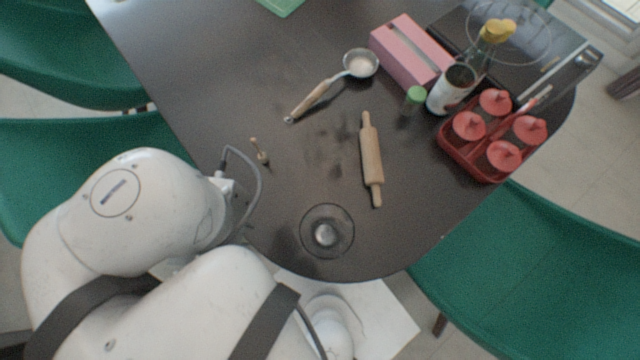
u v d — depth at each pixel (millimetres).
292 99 679
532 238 838
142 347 136
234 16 776
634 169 1395
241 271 163
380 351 621
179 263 262
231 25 764
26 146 613
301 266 545
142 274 194
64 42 1048
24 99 1575
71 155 716
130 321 148
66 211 165
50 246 156
